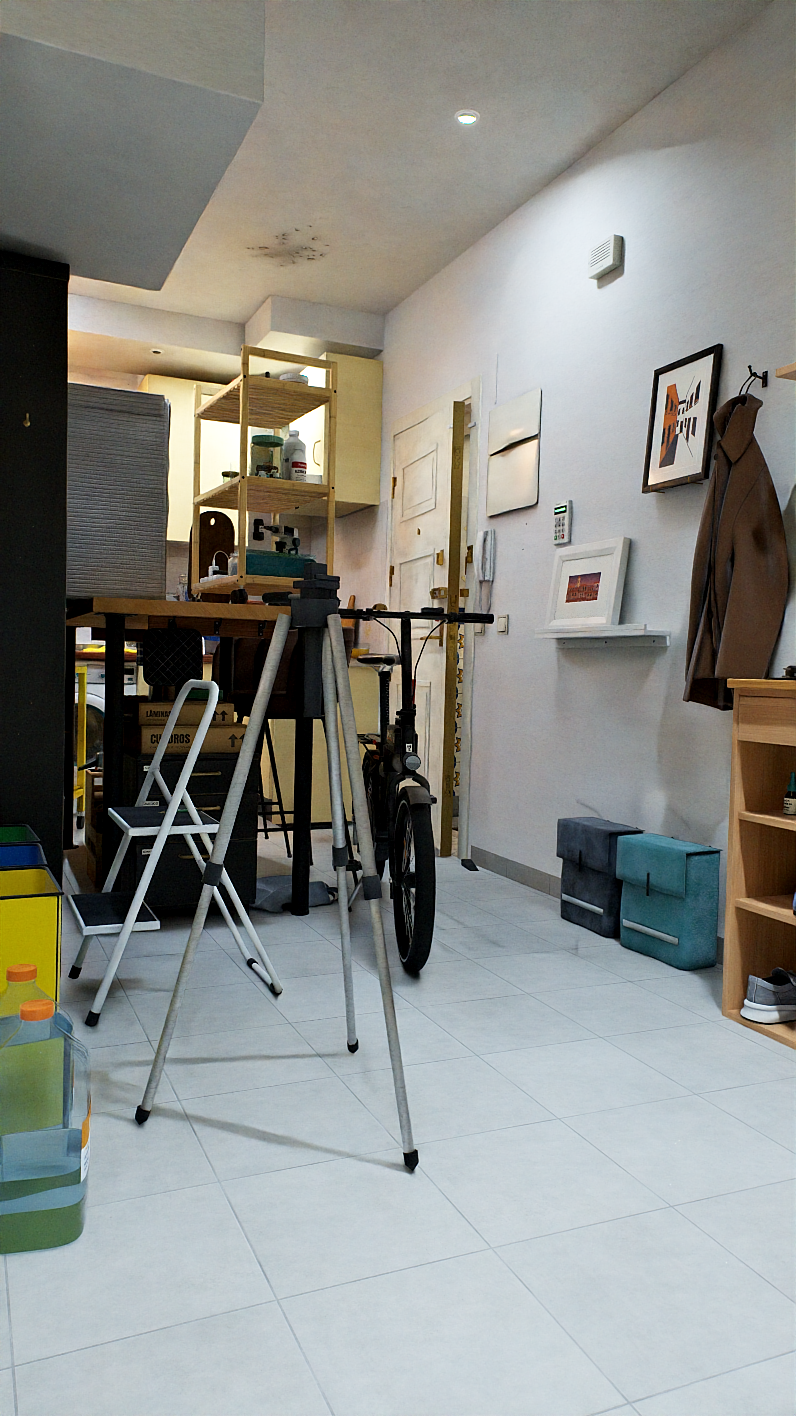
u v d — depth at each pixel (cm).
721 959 299.8
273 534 354.9
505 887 397.6
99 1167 171.2
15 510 260.8
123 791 344.2
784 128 281.8
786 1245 154.0
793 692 234.4
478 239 443.2
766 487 273.8
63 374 263.9
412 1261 146.6
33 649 264.2
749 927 255.7
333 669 197.5
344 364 532.9
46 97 194.3
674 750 320.6
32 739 265.3
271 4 292.6
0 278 256.9
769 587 276.3
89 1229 152.9
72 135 207.6
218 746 332.2
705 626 285.7
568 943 318.3
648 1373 125.3
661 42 305.3
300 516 646.7
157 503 332.0
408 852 284.2
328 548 340.3
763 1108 201.7
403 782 505.0
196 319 550.0
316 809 533.0
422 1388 121.5
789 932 261.2
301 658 340.5
